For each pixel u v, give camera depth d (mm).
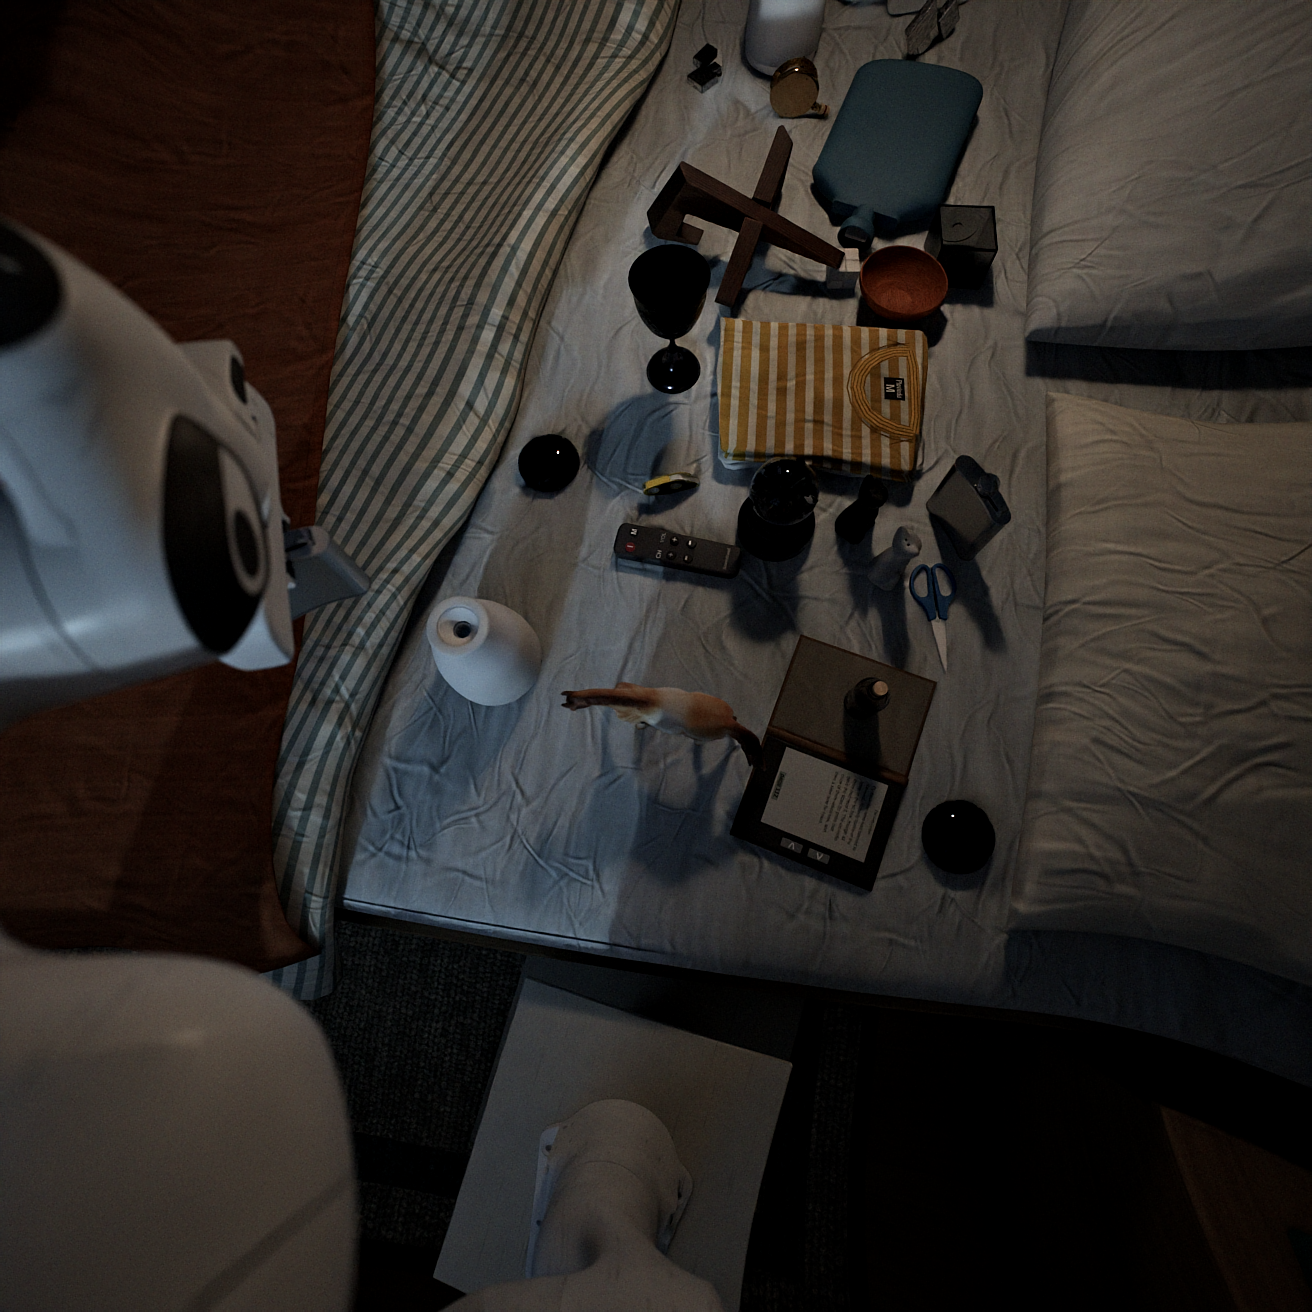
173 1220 195
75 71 1104
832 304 1020
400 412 946
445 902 853
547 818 866
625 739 884
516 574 951
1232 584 743
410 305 986
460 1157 1263
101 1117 199
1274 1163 763
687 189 943
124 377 282
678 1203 804
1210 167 884
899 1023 1277
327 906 836
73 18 1119
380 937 1376
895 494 939
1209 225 875
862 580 914
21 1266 188
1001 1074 1241
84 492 271
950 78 1050
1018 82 1101
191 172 1080
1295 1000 765
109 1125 198
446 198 1045
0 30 1161
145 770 837
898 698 868
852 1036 1273
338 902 872
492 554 960
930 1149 1219
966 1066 1248
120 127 1093
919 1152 1219
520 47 1119
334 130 1086
